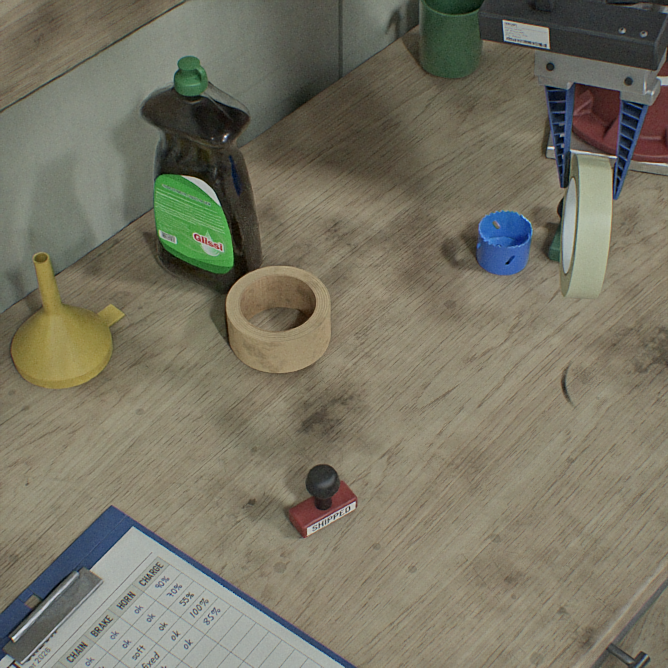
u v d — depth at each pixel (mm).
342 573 1190
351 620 1159
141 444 1287
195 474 1263
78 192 1447
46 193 1410
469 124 1598
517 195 1515
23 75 1274
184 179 1318
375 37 1730
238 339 1332
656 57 878
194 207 1340
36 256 1271
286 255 1455
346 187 1526
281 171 1545
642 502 1238
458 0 1654
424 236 1472
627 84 969
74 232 1476
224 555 1204
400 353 1360
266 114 1636
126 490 1252
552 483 1253
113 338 1377
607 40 883
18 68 1265
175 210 1360
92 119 1405
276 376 1342
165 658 1132
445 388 1330
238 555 1204
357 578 1187
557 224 1483
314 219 1492
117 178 1485
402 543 1211
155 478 1260
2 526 1226
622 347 1363
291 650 1136
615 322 1386
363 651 1140
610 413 1307
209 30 1474
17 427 1302
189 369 1349
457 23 1589
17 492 1251
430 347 1365
